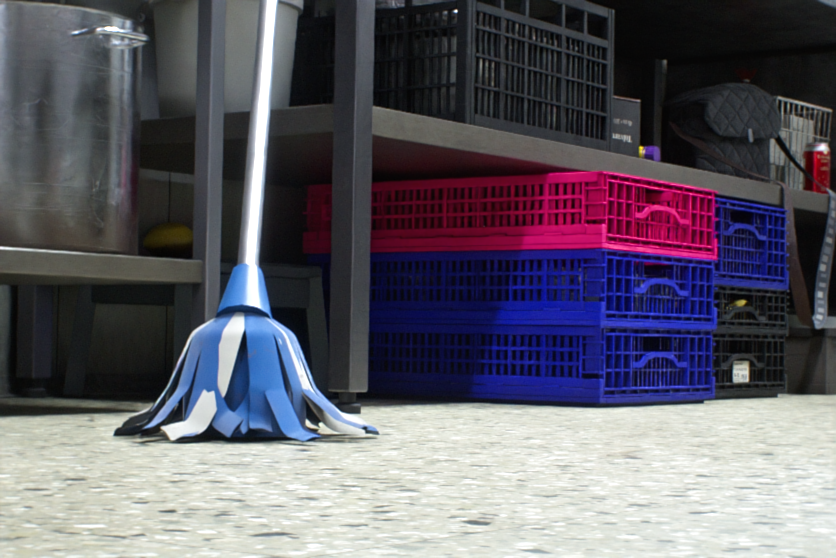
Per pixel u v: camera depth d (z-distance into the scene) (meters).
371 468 1.375
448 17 2.609
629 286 2.770
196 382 1.698
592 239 2.699
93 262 2.116
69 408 2.352
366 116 2.349
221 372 1.691
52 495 1.101
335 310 2.338
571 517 1.022
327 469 1.356
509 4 3.664
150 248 2.746
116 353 2.917
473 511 1.047
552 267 2.751
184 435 1.644
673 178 3.086
